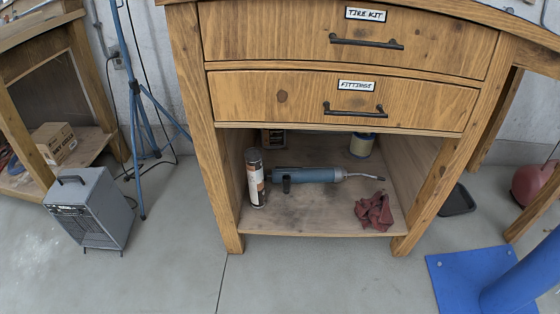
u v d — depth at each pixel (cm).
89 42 97.8
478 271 77.4
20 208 103.2
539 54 34.7
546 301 59.1
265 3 37.4
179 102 119.9
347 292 79.8
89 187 74.3
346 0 36.1
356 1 36.0
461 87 43.3
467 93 43.8
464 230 94.9
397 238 86.5
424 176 70.0
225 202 71.9
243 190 91.6
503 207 102.1
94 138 118.1
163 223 103.4
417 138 75.5
